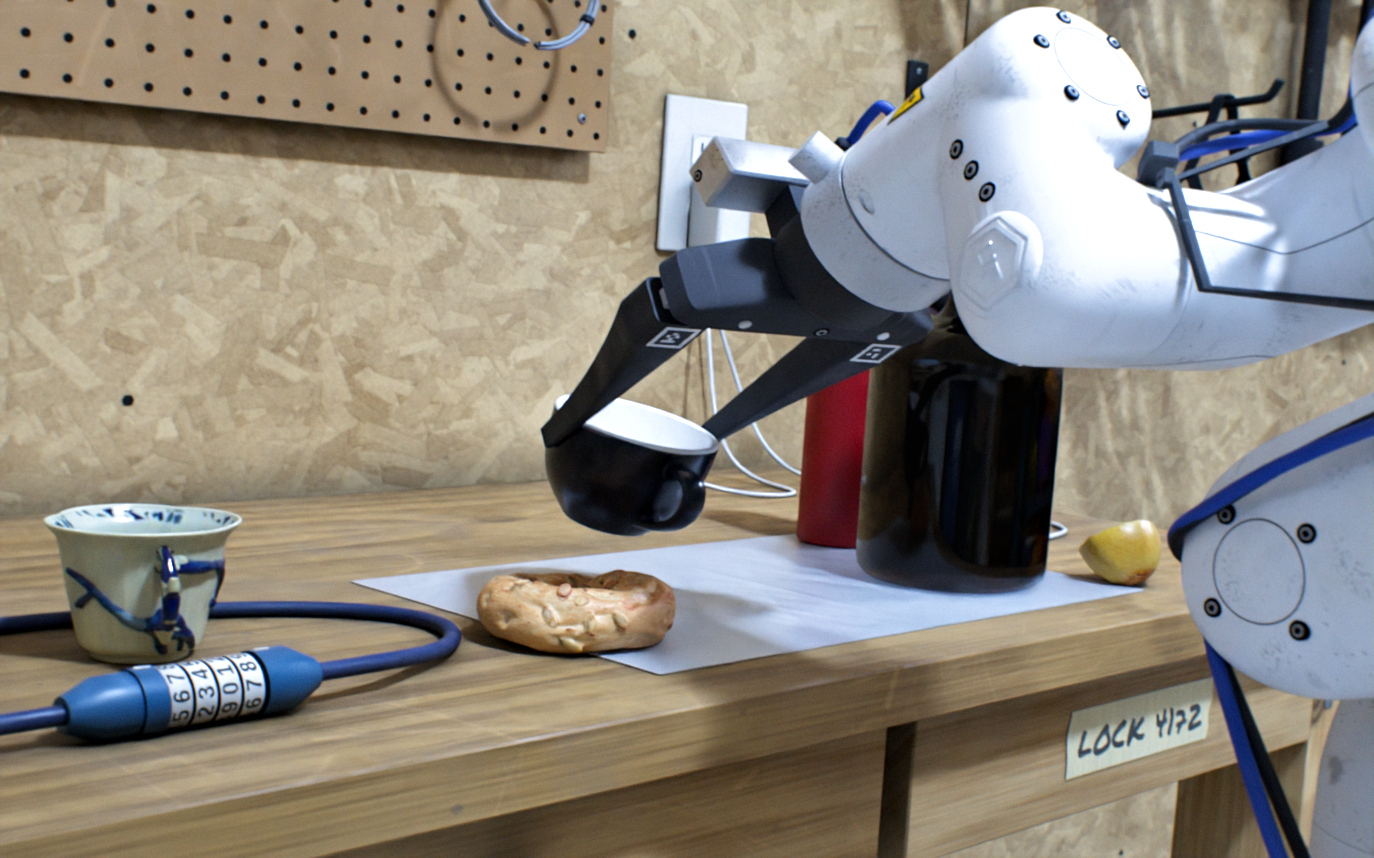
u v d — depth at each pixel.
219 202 1.146
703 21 1.418
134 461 1.128
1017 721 0.908
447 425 1.295
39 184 1.063
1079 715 0.946
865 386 1.094
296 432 1.208
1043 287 0.605
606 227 1.376
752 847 0.777
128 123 1.097
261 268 1.173
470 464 1.314
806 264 0.741
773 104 1.485
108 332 1.105
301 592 0.890
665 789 0.734
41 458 1.086
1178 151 0.644
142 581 0.713
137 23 1.069
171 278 1.130
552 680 0.741
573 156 1.344
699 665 0.778
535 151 1.318
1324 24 2.012
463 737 0.649
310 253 1.197
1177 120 1.916
